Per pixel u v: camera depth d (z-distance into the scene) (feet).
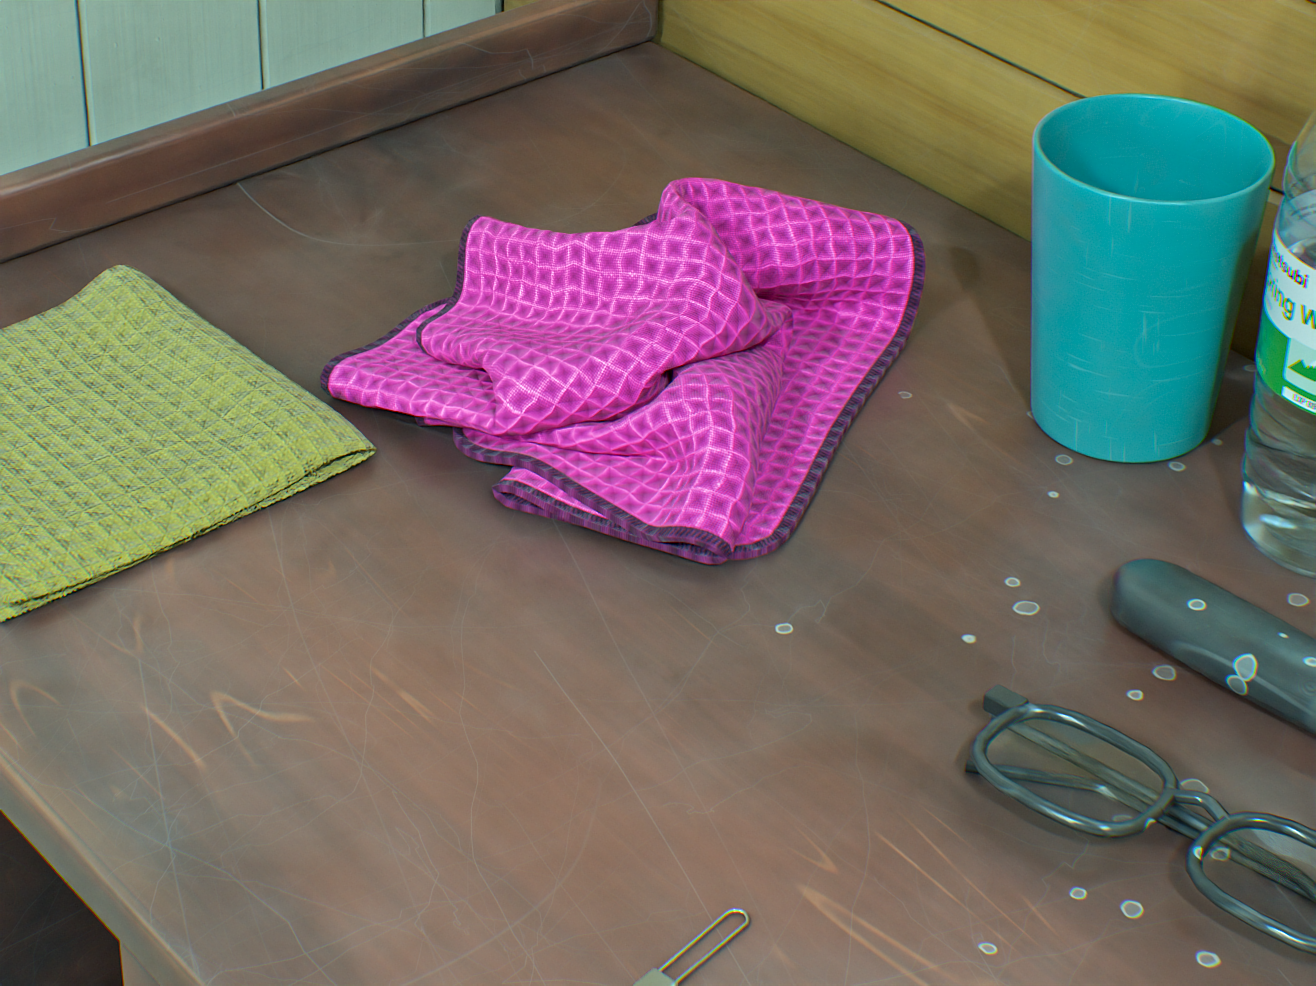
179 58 3.862
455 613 2.761
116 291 3.207
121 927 2.440
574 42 3.779
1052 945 2.363
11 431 3.008
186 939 2.372
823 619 2.751
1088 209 2.832
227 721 2.619
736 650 2.709
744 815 2.505
